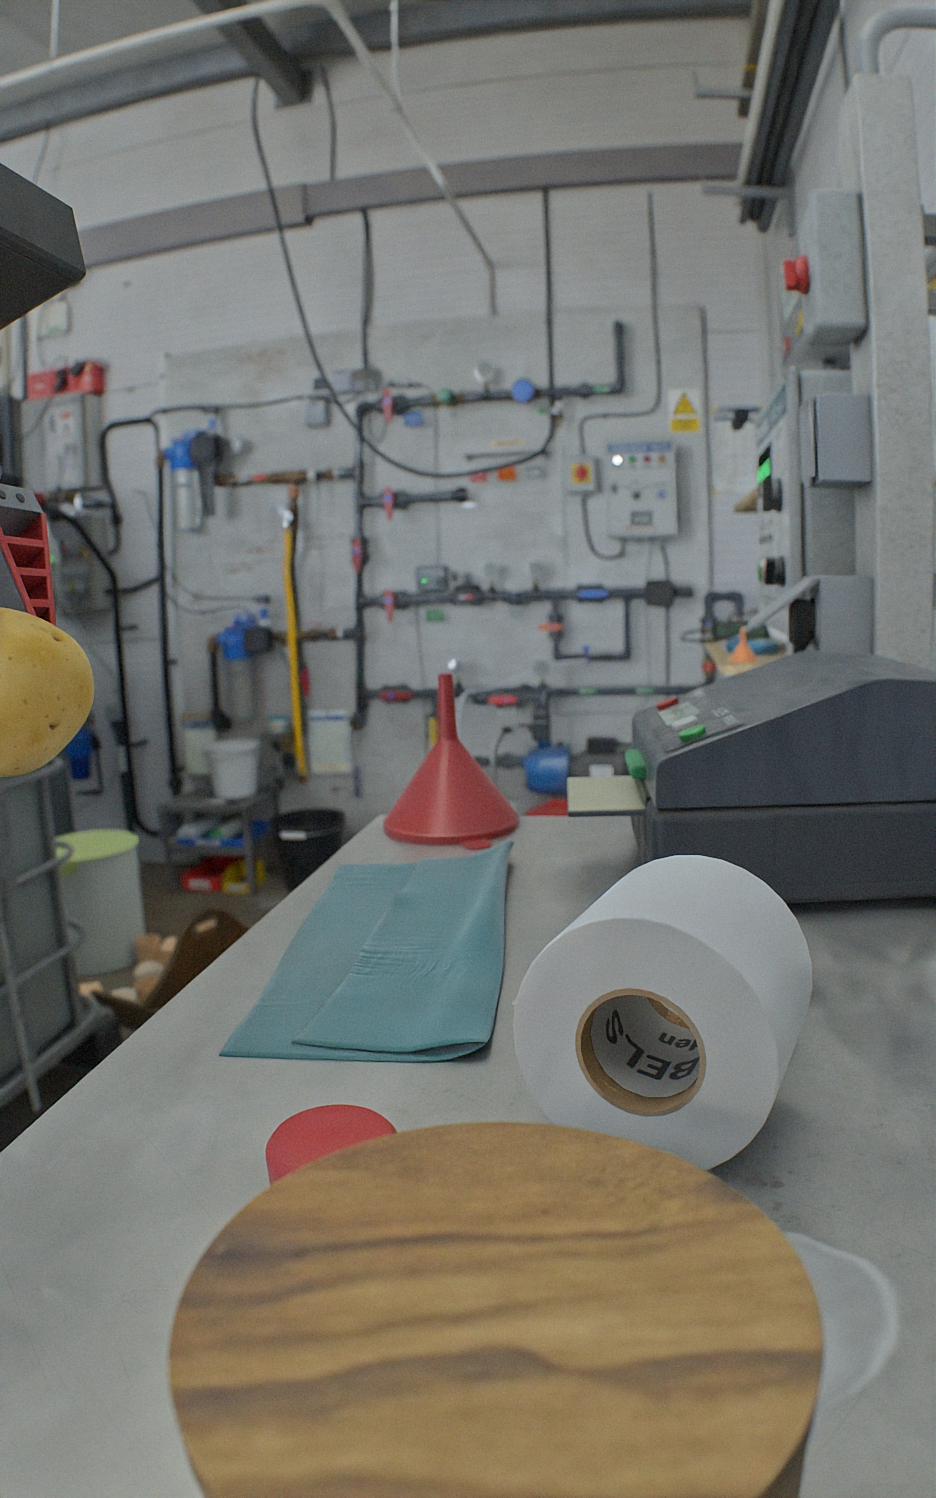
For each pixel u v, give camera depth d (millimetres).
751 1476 122
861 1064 374
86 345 3446
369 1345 155
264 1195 198
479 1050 408
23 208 270
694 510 3142
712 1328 155
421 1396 143
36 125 3195
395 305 3216
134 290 3367
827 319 702
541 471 3155
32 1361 222
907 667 595
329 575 3413
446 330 3163
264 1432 135
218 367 3328
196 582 3511
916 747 525
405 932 546
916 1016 411
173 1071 390
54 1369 220
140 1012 2264
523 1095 369
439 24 2854
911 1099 343
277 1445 133
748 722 539
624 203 3004
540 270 3104
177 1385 144
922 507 712
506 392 3086
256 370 3307
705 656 3157
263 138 3161
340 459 3321
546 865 672
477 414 3204
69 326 3426
